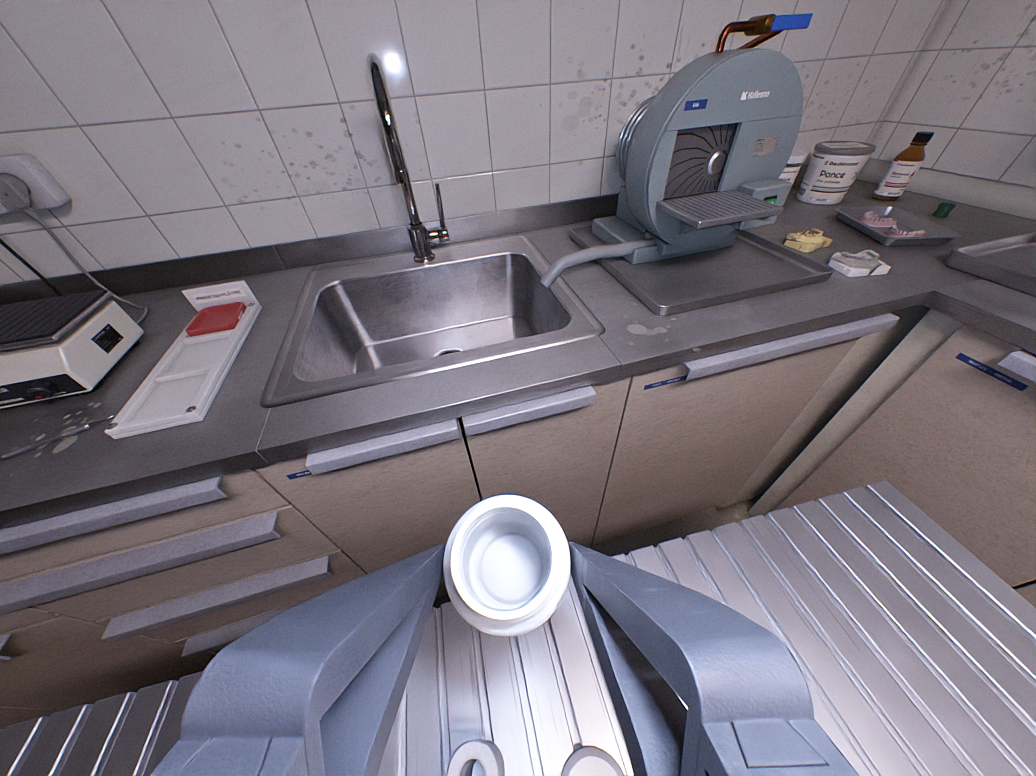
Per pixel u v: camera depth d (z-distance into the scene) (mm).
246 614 764
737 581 440
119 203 691
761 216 572
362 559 743
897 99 990
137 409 492
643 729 79
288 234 806
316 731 56
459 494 676
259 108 657
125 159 653
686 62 795
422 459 572
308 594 782
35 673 686
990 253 701
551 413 531
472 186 844
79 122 608
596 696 368
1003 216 841
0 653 609
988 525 638
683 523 1241
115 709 383
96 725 374
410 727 359
